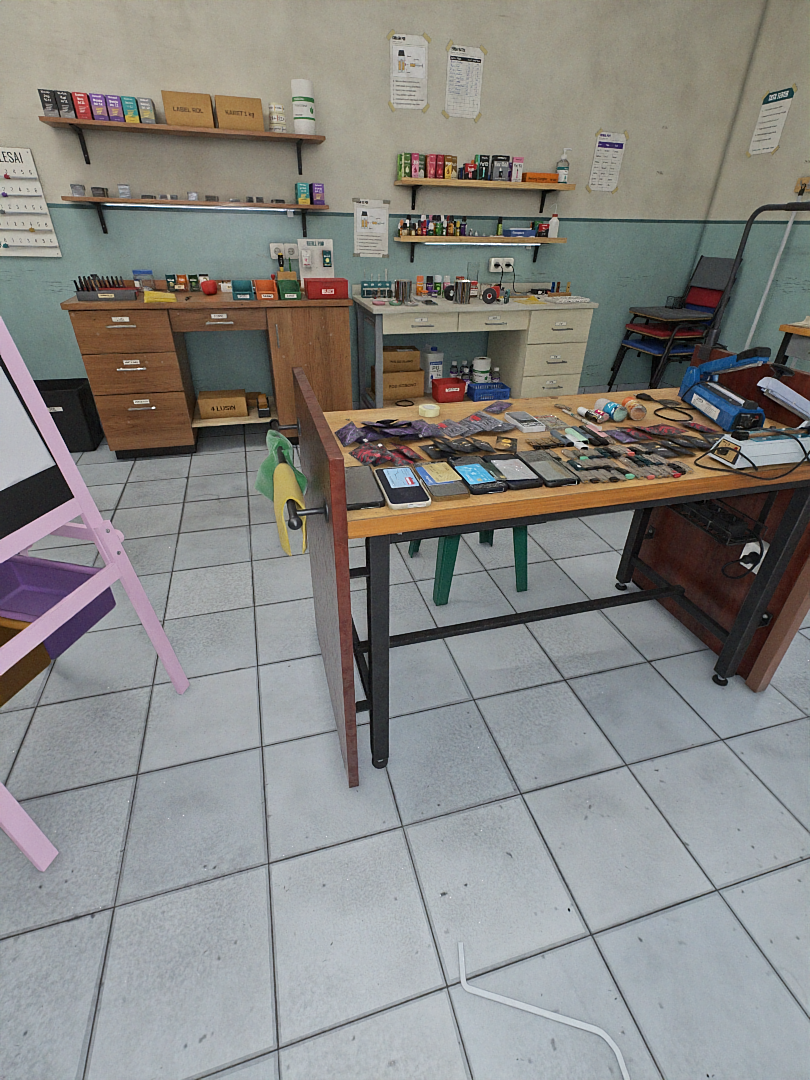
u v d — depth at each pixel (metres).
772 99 3.159
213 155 2.770
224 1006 0.922
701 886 1.102
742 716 1.485
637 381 4.212
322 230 3.077
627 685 1.575
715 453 1.139
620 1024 0.912
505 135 3.092
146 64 2.534
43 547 2.162
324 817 1.210
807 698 1.547
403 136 2.956
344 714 1.124
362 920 1.036
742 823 1.220
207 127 2.569
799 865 1.144
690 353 3.637
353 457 1.127
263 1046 0.879
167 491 2.621
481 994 0.939
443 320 2.976
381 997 0.936
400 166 2.979
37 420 1.129
